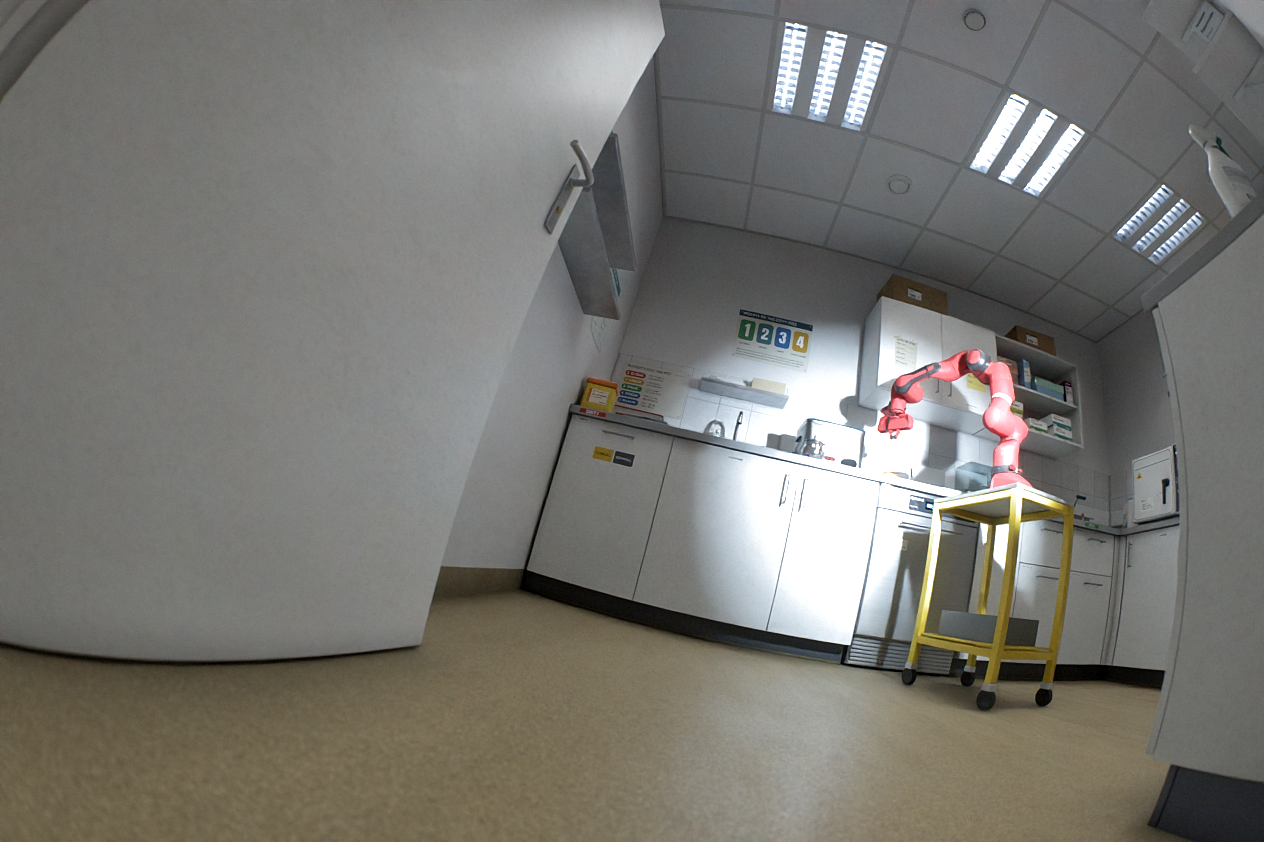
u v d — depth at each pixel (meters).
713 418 2.785
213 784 0.178
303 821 0.205
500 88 0.648
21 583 0.112
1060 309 2.692
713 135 2.438
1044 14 0.977
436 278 0.654
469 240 0.707
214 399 0.340
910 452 2.649
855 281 3.036
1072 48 1.042
